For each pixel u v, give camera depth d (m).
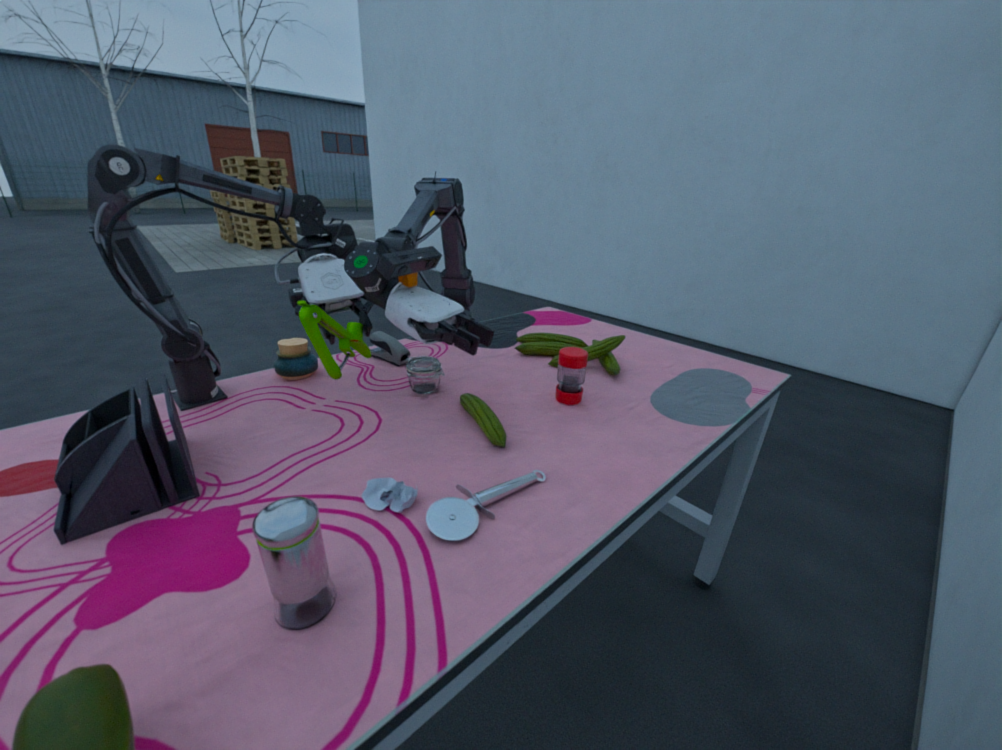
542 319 1.364
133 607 0.394
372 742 0.312
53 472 0.574
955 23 2.041
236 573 0.435
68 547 0.456
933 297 2.362
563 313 1.441
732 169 2.970
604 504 0.553
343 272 0.787
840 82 2.427
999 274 2.149
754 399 0.860
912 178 2.305
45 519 0.492
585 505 0.550
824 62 2.456
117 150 0.584
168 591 0.412
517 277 4.891
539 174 4.275
